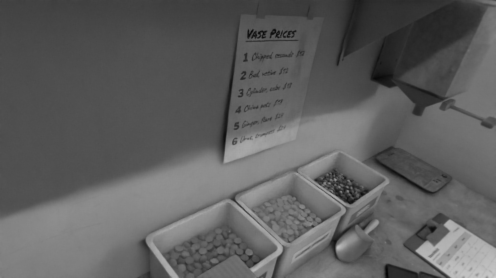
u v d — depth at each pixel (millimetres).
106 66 413
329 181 938
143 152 515
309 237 670
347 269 738
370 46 822
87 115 427
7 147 381
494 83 1023
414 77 783
